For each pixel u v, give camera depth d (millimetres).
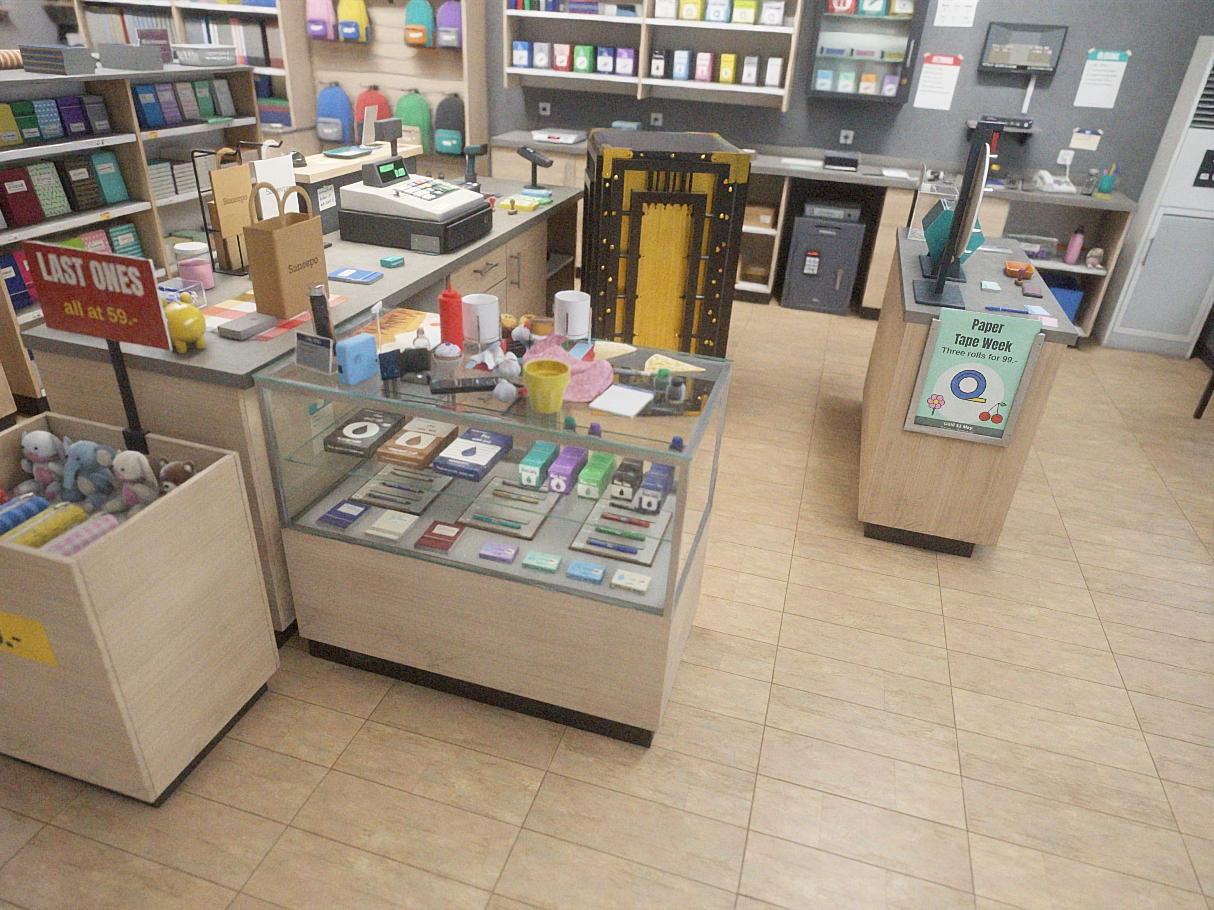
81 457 1828
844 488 3333
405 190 2886
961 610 2669
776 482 3346
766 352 4661
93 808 1853
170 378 1933
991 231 4783
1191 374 4731
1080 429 3971
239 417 1928
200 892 1695
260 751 2018
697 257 3438
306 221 2174
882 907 1750
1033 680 2396
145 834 1804
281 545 2175
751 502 3195
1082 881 1830
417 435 2061
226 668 1959
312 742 2051
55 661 1635
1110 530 3160
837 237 5102
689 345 3636
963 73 4873
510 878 1761
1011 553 2981
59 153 3534
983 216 4759
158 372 1922
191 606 1799
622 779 2005
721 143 3550
